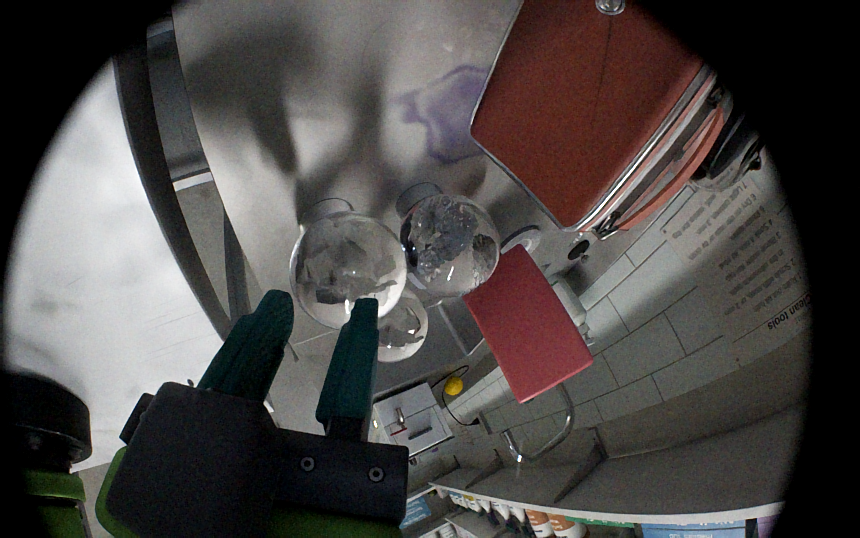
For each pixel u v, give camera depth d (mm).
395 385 823
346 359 103
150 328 150
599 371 579
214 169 114
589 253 500
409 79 115
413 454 804
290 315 144
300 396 1680
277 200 158
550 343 215
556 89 92
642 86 55
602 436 618
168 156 568
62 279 71
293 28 65
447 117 149
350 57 92
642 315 430
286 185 151
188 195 744
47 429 86
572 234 401
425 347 887
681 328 350
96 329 114
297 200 166
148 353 169
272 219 169
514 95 116
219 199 844
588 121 88
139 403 63
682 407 376
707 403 316
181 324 168
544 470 832
